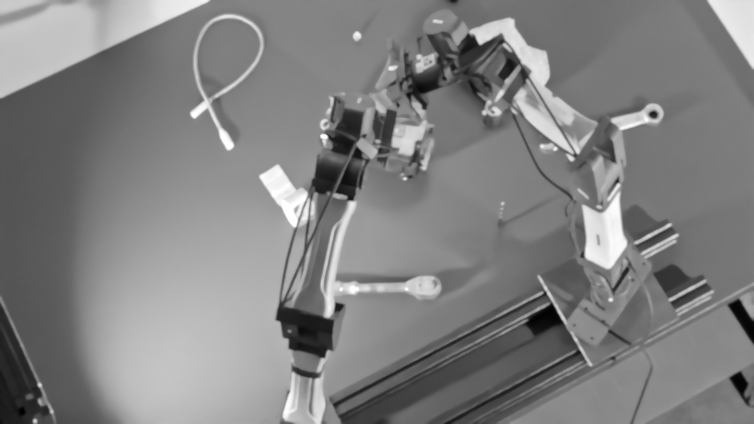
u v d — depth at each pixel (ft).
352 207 10.103
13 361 8.383
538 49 12.806
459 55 10.702
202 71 12.675
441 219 12.253
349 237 12.184
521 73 10.659
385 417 11.674
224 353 11.828
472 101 12.625
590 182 10.663
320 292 10.129
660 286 12.088
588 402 14.048
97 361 11.786
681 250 12.198
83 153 12.396
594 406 14.036
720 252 12.199
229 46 12.761
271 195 12.298
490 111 12.500
